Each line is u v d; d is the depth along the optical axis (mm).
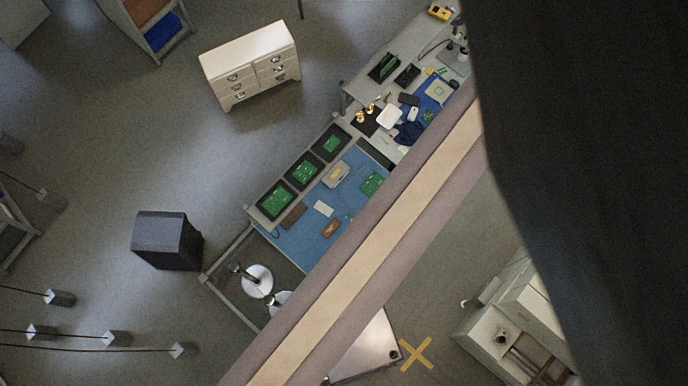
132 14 4699
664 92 67
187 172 5134
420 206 2069
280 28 4763
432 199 2132
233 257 4880
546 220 88
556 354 3518
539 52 84
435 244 4885
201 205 5033
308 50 5511
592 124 76
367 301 2025
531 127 85
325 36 5559
